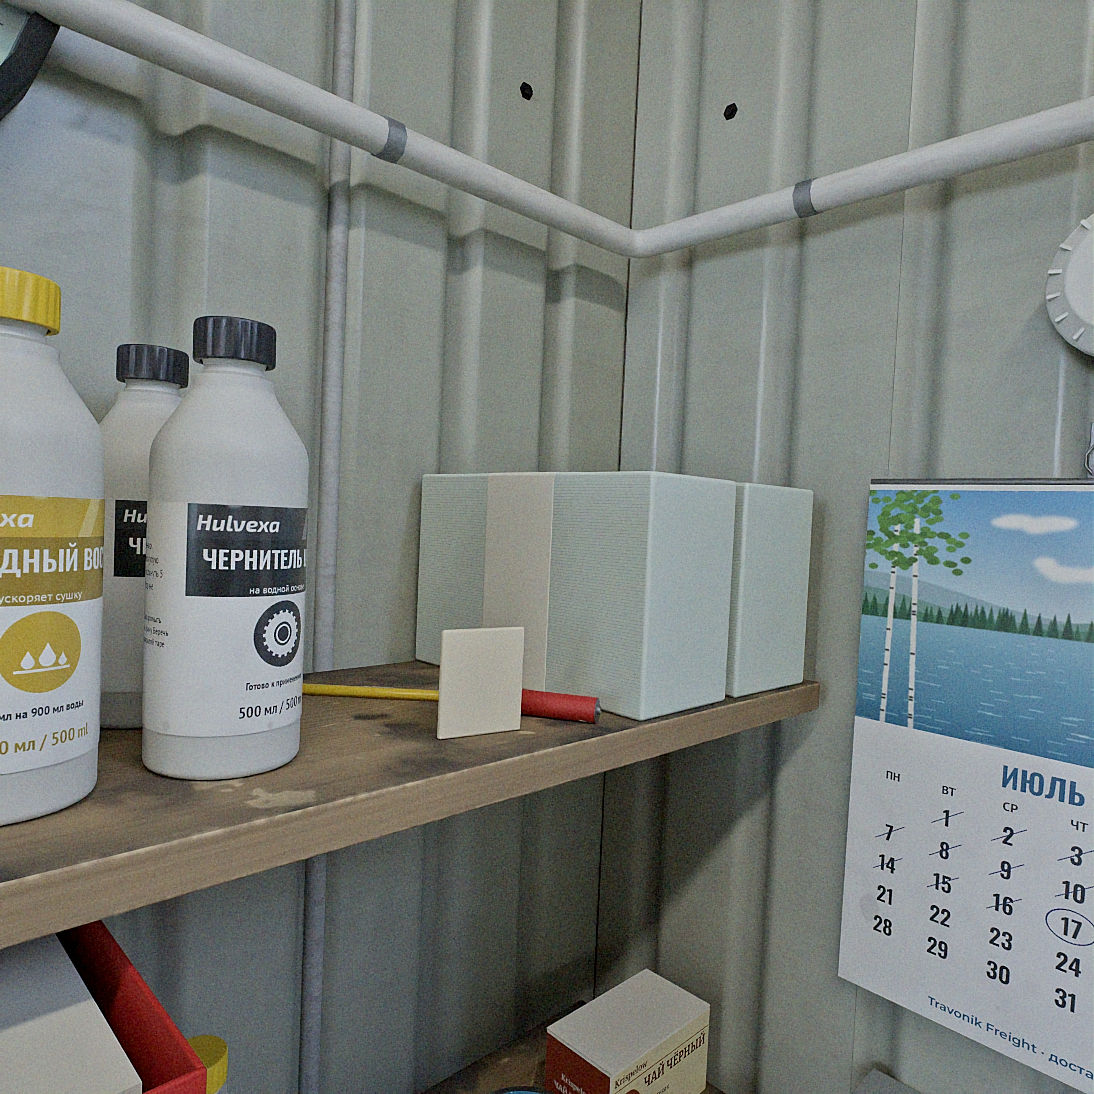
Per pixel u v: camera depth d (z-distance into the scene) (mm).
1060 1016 509
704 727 502
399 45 594
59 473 283
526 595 532
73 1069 250
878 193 570
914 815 576
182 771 330
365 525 597
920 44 593
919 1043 586
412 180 609
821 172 646
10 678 274
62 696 289
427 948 678
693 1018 655
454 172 576
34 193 438
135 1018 278
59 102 443
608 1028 635
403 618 626
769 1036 676
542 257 709
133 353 408
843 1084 627
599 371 771
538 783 399
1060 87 525
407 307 612
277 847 301
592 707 451
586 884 802
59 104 443
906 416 604
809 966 649
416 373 622
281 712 348
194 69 450
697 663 501
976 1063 558
